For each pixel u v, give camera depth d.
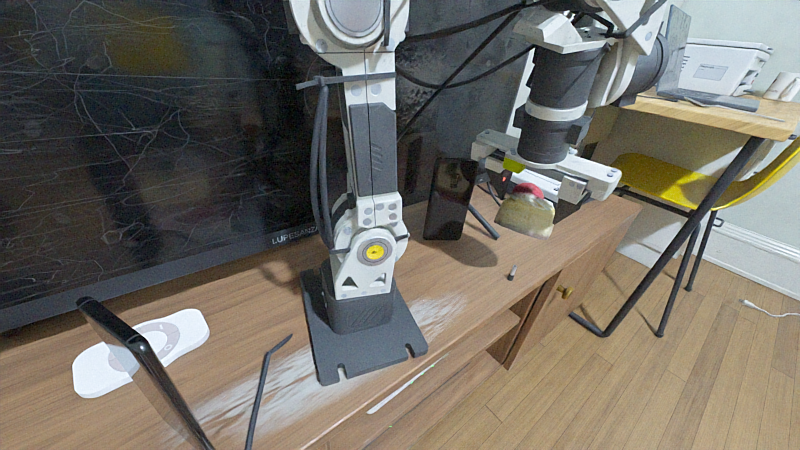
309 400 0.302
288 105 0.323
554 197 0.651
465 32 0.420
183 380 0.307
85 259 0.279
